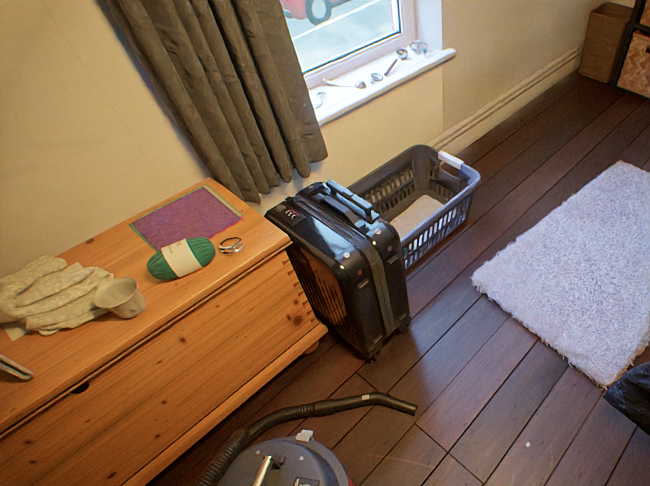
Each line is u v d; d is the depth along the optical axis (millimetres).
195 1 914
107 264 996
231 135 1108
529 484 1222
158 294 943
